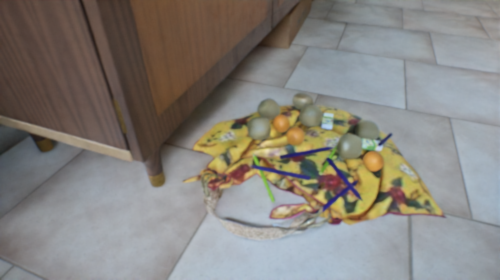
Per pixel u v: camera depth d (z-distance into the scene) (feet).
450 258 1.501
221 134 2.197
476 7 4.999
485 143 2.207
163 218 1.695
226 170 1.970
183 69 1.424
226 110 2.546
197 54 1.514
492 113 2.519
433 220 1.681
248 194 1.834
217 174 1.857
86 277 1.424
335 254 1.524
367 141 2.064
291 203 1.780
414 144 2.199
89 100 1.166
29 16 1.015
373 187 1.778
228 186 1.806
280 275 1.438
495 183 1.896
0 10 1.047
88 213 1.716
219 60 1.775
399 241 1.580
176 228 1.644
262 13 2.278
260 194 1.834
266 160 1.974
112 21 0.971
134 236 1.602
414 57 3.395
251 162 1.983
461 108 2.578
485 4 5.150
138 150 1.256
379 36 3.905
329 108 2.496
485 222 1.669
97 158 2.080
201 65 1.577
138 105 1.183
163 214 1.716
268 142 2.111
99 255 1.514
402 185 1.789
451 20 4.449
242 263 1.486
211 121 2.423
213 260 1.498
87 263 1.479
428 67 3.197
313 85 2.883
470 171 1.981
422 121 2.426
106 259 1.497
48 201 1.782
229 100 2.669
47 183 1.895
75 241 1.574
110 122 1.201
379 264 1.480
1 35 1.124
